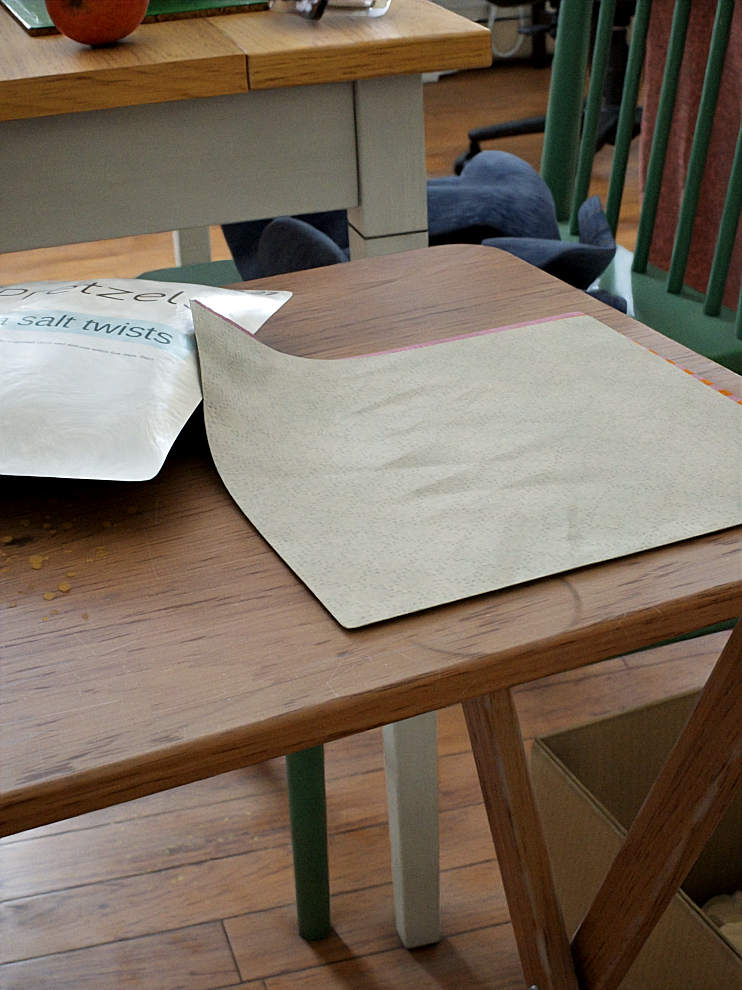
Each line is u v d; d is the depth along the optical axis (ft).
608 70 10.946
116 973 4.428
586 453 2.078
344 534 1.907
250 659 1.684
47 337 2.118
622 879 2.597
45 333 2.129
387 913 4.613
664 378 2.288
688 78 4.849
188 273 4.998
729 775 2.262
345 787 5.159
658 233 5.185
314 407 2.234
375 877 4.757
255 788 5.173
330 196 3.535
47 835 4.992
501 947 4.464
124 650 1.710
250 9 3.653
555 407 2.212
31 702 1.627
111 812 5.087
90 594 1.820
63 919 4.637
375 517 1.943
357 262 2.828
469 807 5.039
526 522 1.912
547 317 2.535
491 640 1.698
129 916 4.641
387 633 1.719
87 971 4.438
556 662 1.707
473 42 3.345
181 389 2.077
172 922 4.612
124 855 4.892
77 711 1.610
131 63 3.187
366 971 4.402
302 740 1.604
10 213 3.355
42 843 4.957
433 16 3.505
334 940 4.519
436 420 2.190
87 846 4.937
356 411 2.228
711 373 2.317
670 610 1.750
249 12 3.655
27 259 10.220
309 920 4.493
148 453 1.946
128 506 2.014
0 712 1.613
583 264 4.302
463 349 2.418
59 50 3.359
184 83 3.214
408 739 4.163
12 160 3.312
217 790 5.171
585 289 4.462
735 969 3.263
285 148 3.464
